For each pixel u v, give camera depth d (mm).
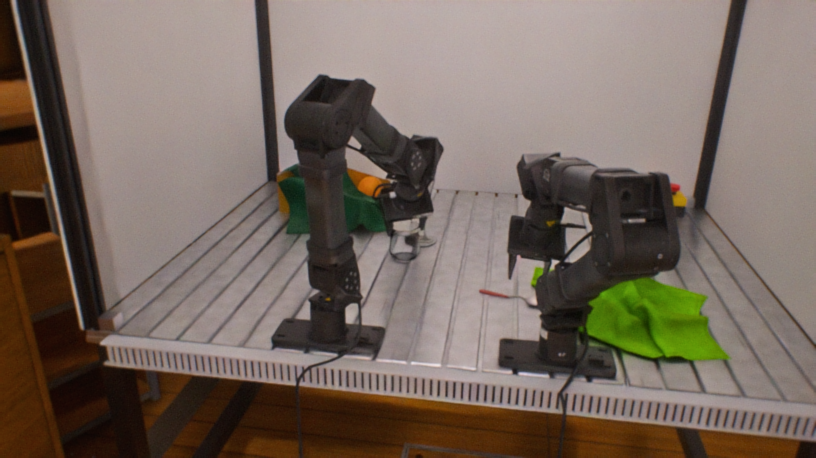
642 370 1022
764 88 1406
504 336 1112
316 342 1064
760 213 1379
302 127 931
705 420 956
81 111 1061
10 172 1558
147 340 1086
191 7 1397
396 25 1724
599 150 1769
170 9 1312
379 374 1014
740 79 1557
